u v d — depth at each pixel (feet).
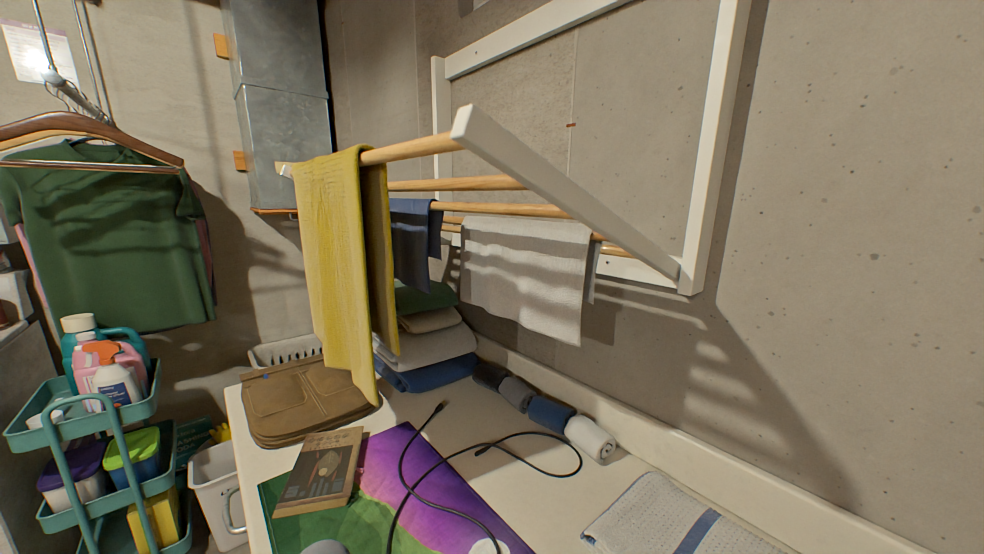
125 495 3.667
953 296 1.183
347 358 1.962
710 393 1.831
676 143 1.770
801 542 1.565
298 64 4.965
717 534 1.593
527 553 1.563
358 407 2.479
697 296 1.806
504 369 3.039
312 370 2.900
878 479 1.393
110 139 3.493
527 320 1.806
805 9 1.346
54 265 3.918
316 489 1.825
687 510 1.713
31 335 4.253
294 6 4.805
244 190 5.789
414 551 1.565
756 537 1.600
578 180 2.248
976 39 1.074
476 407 2.657
